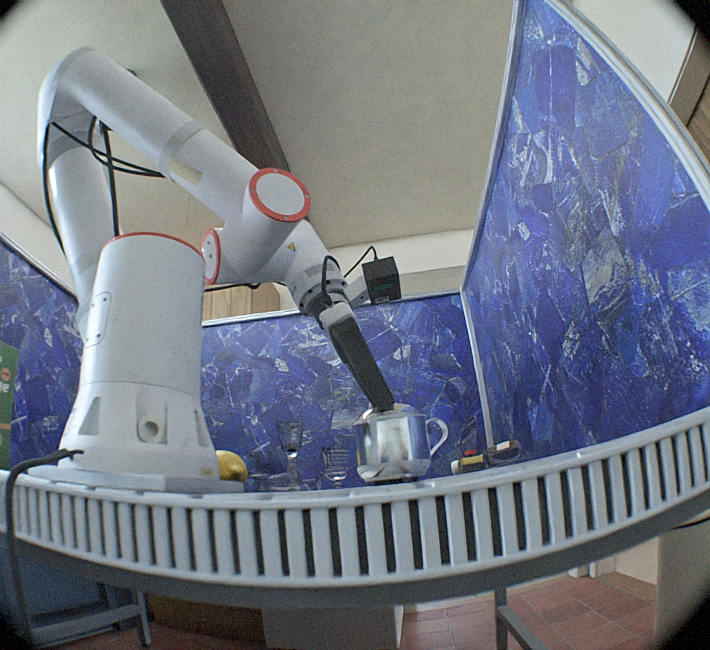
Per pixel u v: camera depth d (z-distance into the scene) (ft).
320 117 5.464
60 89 1.288
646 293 1.411
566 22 1.409
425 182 6.981
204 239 1.838
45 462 0.647
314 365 5.270
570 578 5.432
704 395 1.029
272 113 5.291
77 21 3.097
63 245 1.518
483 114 5.490
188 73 4.385
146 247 1.093
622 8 2.538
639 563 4.717
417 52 4.463
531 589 5.533
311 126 5.612
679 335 1.191
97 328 0.991
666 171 1.103
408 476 1.393
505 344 3.771
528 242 2.810
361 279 1.886
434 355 5.122
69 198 1.483
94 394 0.903
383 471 1.389
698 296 1.049
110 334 0.973
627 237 1.500
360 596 0.624
